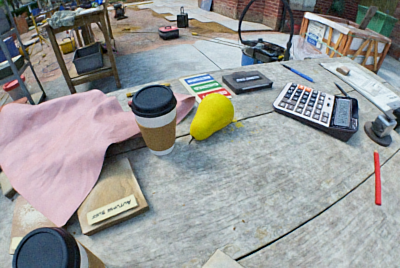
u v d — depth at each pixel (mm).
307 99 413
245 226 238
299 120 380
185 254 215
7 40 2956
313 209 247
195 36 3263
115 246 220
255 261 205
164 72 2224
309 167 300
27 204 234
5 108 332
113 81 2131
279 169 300
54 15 1309
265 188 277
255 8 3757
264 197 267
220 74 529
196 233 234
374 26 2326
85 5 1553
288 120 386
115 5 4717
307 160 310
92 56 1750
